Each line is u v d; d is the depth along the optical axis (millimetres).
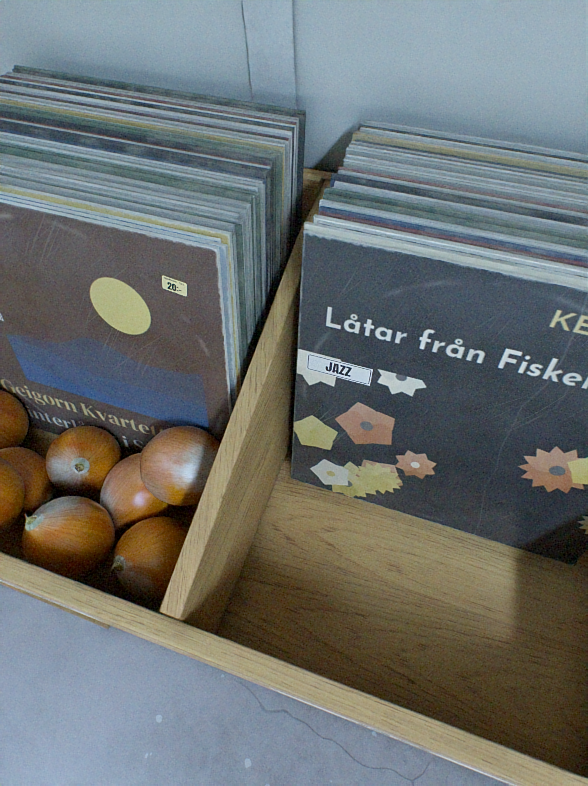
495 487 500
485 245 369
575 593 529
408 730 355
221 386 477
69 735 1036
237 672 379
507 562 547
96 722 1046
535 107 431
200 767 1001
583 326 359
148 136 455
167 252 390
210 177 423
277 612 529
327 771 991
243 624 524
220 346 441
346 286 400
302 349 461
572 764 454
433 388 441
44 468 567
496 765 343
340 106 484
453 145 432
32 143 458
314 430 532
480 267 356
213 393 488
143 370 499
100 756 1015
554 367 389
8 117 483
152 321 448
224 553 465
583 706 477
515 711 477
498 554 552
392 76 448
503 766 343
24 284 471
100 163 438
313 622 523
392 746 1008
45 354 536
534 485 481
